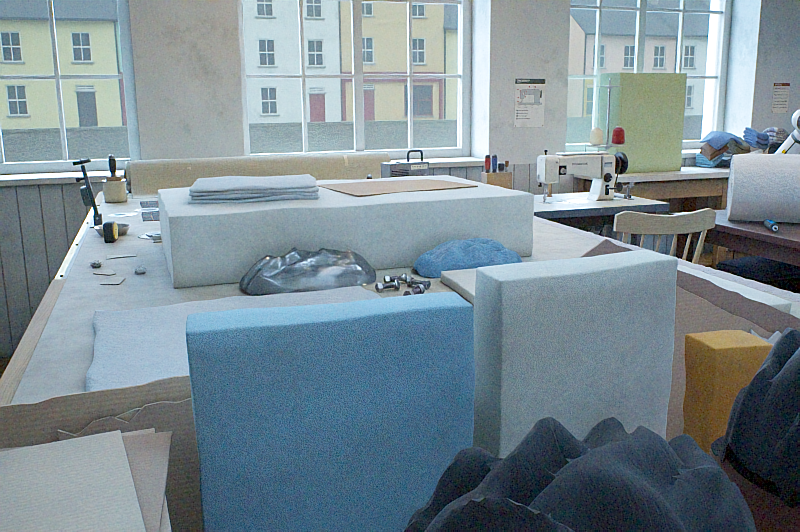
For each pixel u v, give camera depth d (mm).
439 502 710
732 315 1275
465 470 721
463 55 4736
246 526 887
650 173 4665
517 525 642
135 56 3872
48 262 3936
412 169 3774
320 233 1920
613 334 998
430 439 929
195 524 1007
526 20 4539
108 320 1524
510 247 2122
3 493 761
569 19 4630
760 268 3680
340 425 891
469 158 4762
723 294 1270
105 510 728
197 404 841
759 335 1298
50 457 838
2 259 3859
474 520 650
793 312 1566
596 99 5132
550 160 3876
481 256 1927
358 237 1957
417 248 2022
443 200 2022
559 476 691
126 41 4088
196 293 1772
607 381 1007
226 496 871
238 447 864
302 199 2030
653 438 732
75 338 1441
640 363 1024
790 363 798
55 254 3939
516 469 693
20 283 3910
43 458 836
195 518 1006
